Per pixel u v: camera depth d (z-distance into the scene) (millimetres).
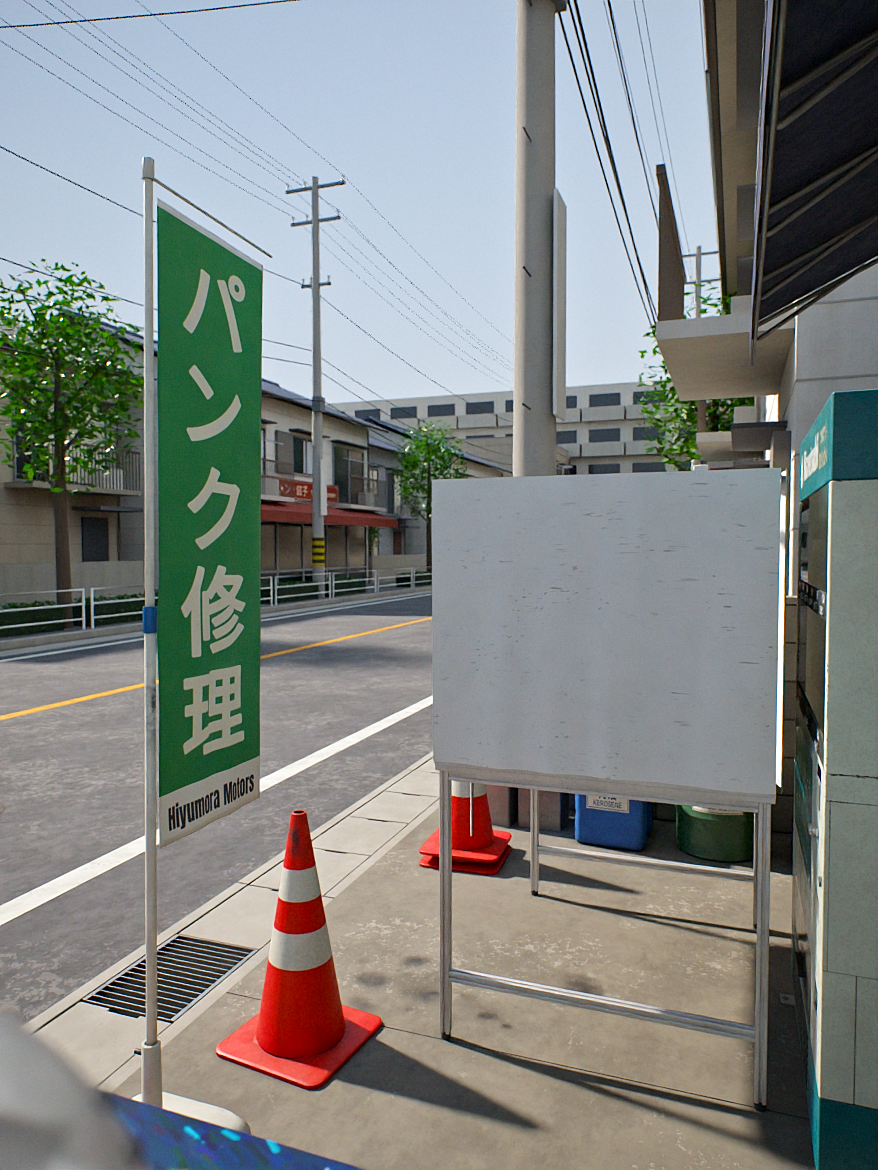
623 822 4037
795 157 2490
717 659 2139
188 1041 2489
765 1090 2165
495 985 2431
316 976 2416
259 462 2294
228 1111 1996
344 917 3321
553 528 2279
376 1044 2471
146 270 1836
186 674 1993
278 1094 2246
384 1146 2050
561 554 2273
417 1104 2205
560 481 2266
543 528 2292
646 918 3305
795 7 1763
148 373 1841
